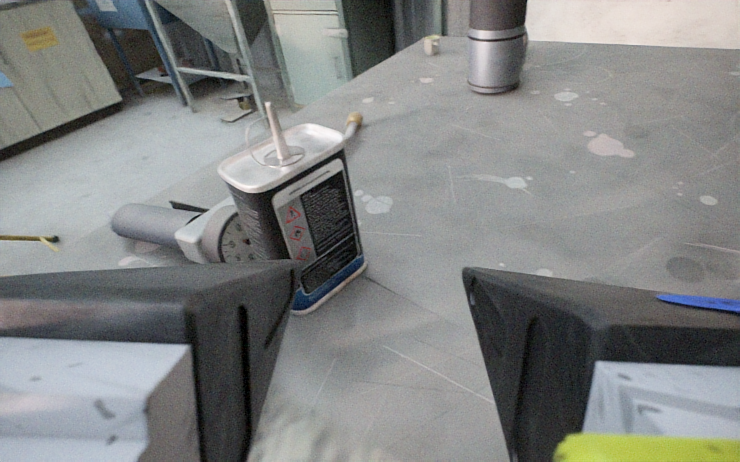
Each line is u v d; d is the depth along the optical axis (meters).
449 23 2.326
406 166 0.426
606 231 0.314
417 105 0.546
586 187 0.360
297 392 0.239
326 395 0.235
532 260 0.299
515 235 0.322
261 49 3.306
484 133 0.462
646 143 0.405
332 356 0.255
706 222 0.308
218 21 2.585
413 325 0.266
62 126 3.159
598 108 0.476
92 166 2.669
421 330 0.263
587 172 0.378
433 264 0.308
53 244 2.011
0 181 2.658
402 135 0.482
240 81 3.500
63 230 2.101
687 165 0.368
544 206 0.347
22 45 2.782
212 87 3.684
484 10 0.483
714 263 0.277
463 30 2.304
